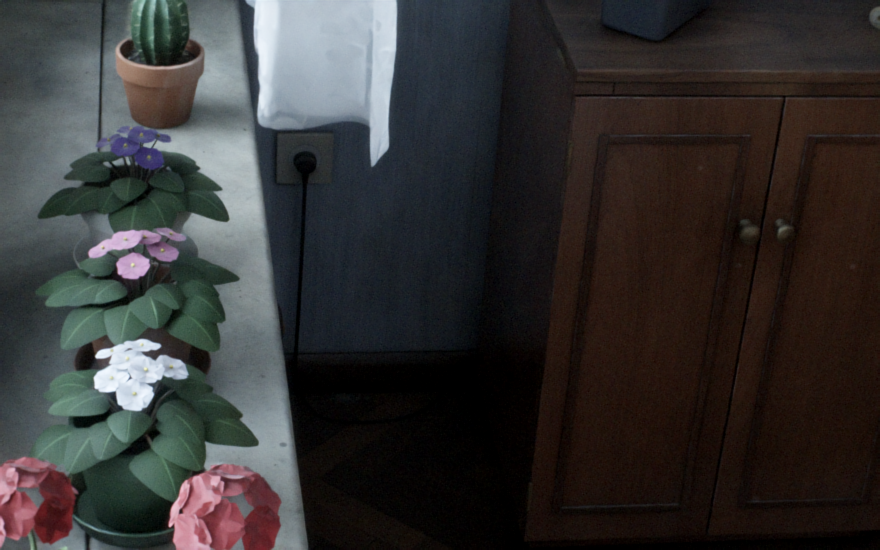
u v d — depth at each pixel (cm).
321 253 291.4
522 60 263.0
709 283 248.1
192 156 177.4
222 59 196.5
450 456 291.2
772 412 260.7
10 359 146.3
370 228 290.3
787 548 277.6
